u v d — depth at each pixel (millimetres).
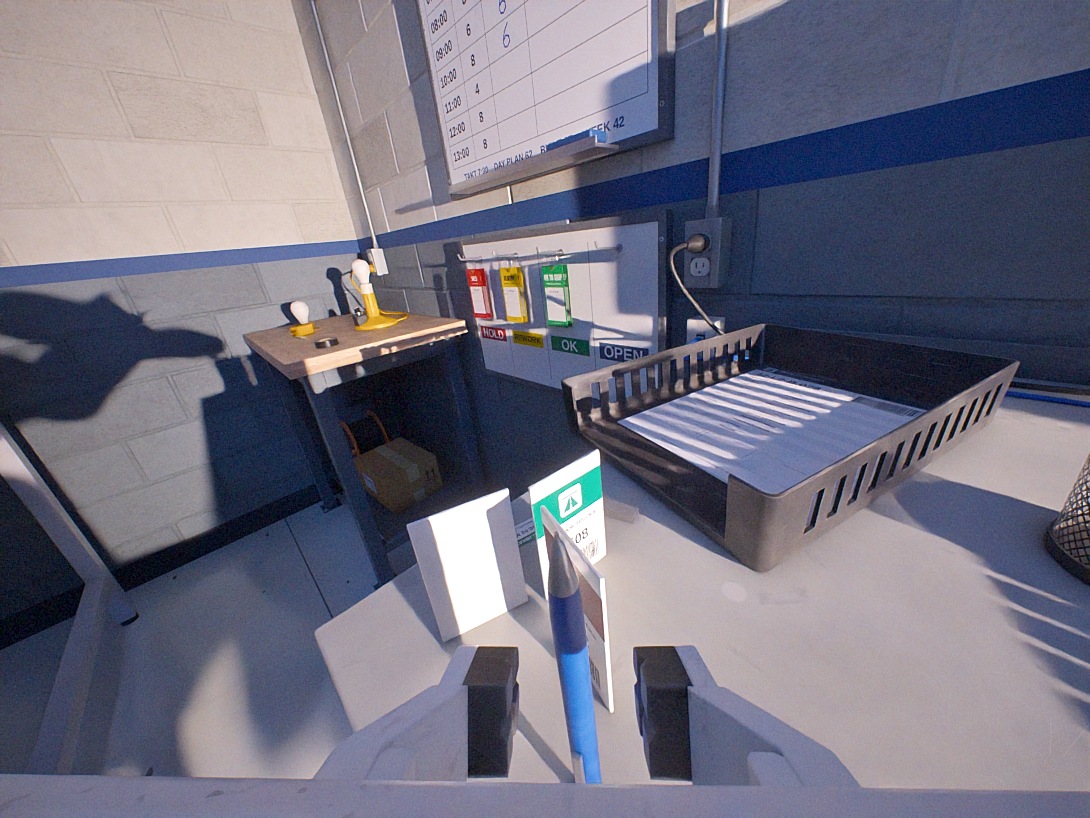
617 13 638
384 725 66
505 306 1072
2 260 1180
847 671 186
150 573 1569
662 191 708
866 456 249
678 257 728
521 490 1496
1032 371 444
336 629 237
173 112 1359
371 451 1654
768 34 530
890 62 460
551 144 751
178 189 1405
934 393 402
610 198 789
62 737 844
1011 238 439
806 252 582
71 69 1195
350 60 1336
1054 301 434
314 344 1217
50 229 1229
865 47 470
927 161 465
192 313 1498
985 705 168
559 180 867
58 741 837
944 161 455
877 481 275
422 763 68
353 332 1349
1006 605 207
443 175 1173
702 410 450
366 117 1388
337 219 1771
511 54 816
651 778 75
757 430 395
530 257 984
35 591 1363
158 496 1538
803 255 586
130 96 1286
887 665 186
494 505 208
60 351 1293
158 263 1408
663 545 272
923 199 478
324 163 1694
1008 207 433
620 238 777
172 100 1352
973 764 151
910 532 260
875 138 489
